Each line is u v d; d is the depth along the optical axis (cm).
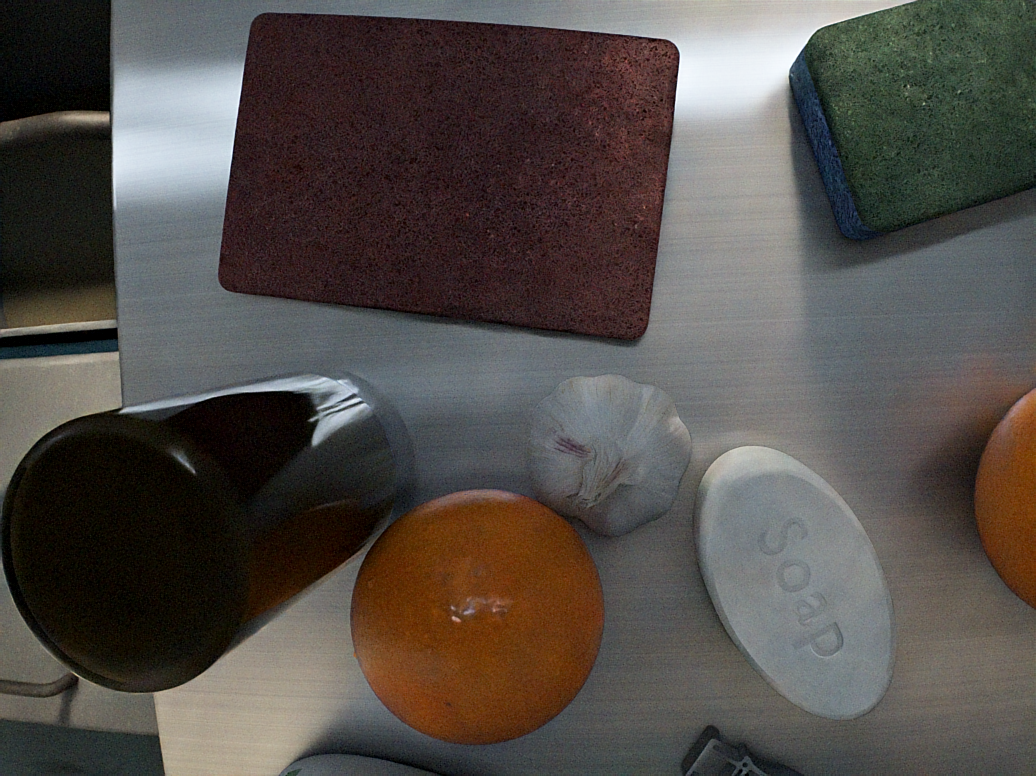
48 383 60.8
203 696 30.7
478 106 26.9
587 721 28.8
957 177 23.0
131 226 29.7
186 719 30.8
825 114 23.9
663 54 26.1
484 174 27.1
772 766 27.8
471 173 27.1
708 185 27.1
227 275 28.4
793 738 27.9
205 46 28.9
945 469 26.7
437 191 27.3
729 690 28.1
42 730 80.0
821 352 27.0
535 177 26.9
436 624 21.5
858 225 24.5
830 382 27.0
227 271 28.4
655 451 24.0
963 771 27.2
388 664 22.2
